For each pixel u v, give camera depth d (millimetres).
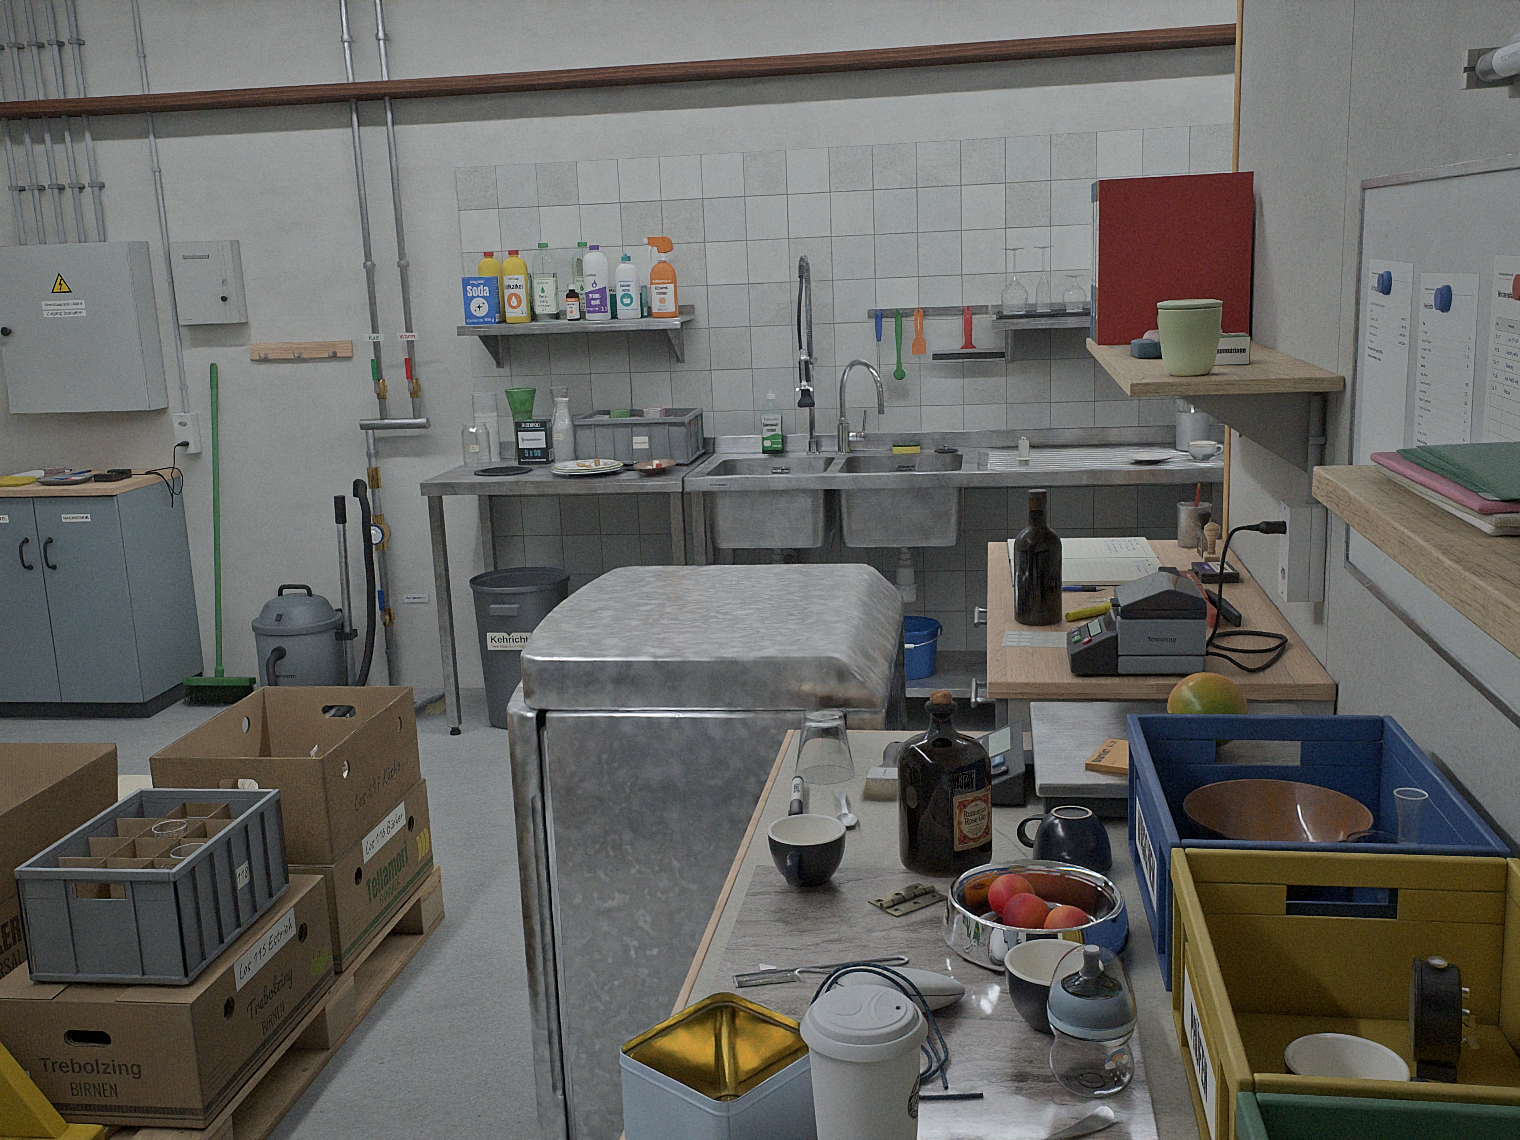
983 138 5070
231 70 5437
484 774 4810
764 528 4919
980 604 5406
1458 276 1597
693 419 5286
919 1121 1273
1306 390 2163
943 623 5442
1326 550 2287
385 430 5634
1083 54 4953
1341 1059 1246
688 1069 1284
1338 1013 1398
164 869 2594
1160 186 2884
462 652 5776
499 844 4228
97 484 5450
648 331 5388
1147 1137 1239
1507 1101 990
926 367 5258
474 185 5377
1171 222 2894
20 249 5551
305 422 5678
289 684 5484
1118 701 2282
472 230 5412
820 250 5231
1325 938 1385
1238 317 2911
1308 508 2278
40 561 5474
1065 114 5018
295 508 5759
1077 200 5062
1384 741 1742
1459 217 1595
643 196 5289
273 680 5338
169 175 5558
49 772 3170
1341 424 2183
